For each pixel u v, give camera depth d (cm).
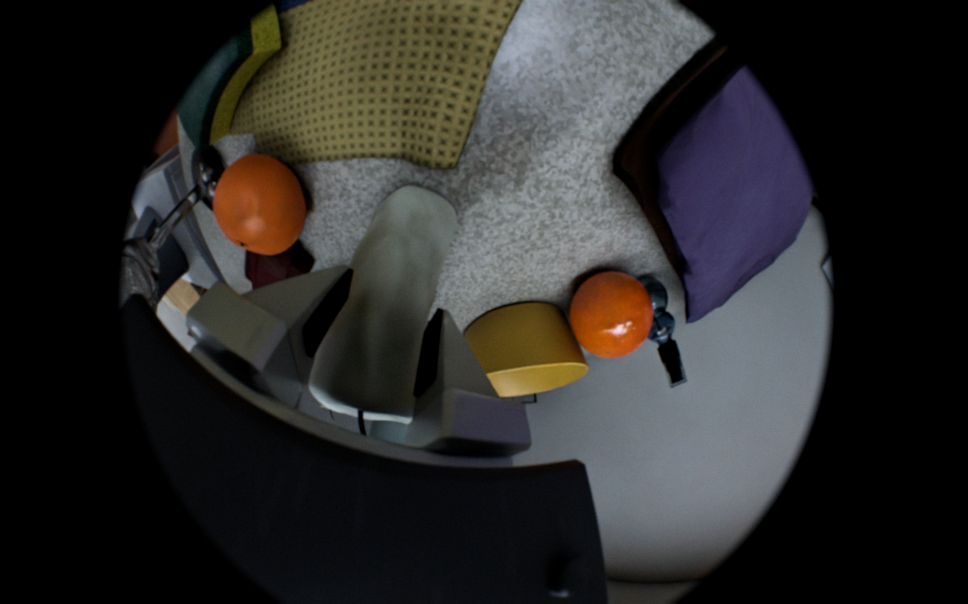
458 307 20.9
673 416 19.0
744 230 5.4
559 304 20.7
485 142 8.4
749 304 11.8
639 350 28.5
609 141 7.5
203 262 17.2
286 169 6.5
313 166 8.1
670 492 12.8
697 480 10.2
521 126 7.6
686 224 6.2
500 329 18.7
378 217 9.3
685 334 21.6
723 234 6.0
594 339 13.8
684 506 9.3
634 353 29.2
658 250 13.6
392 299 6.7
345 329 5.7
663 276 16.4
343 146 7.5
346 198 10.4
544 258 15.3
